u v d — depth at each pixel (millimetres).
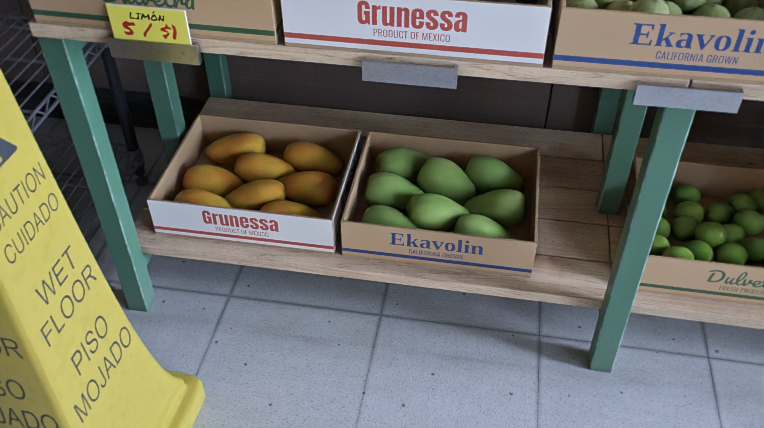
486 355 1442
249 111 1782
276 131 1619
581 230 1489
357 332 1482
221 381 1399
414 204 1425
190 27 1065
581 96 1721
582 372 1415
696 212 1462
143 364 1224
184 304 1535
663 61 985
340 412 1351
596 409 1357
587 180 1600
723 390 1388
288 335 1477
